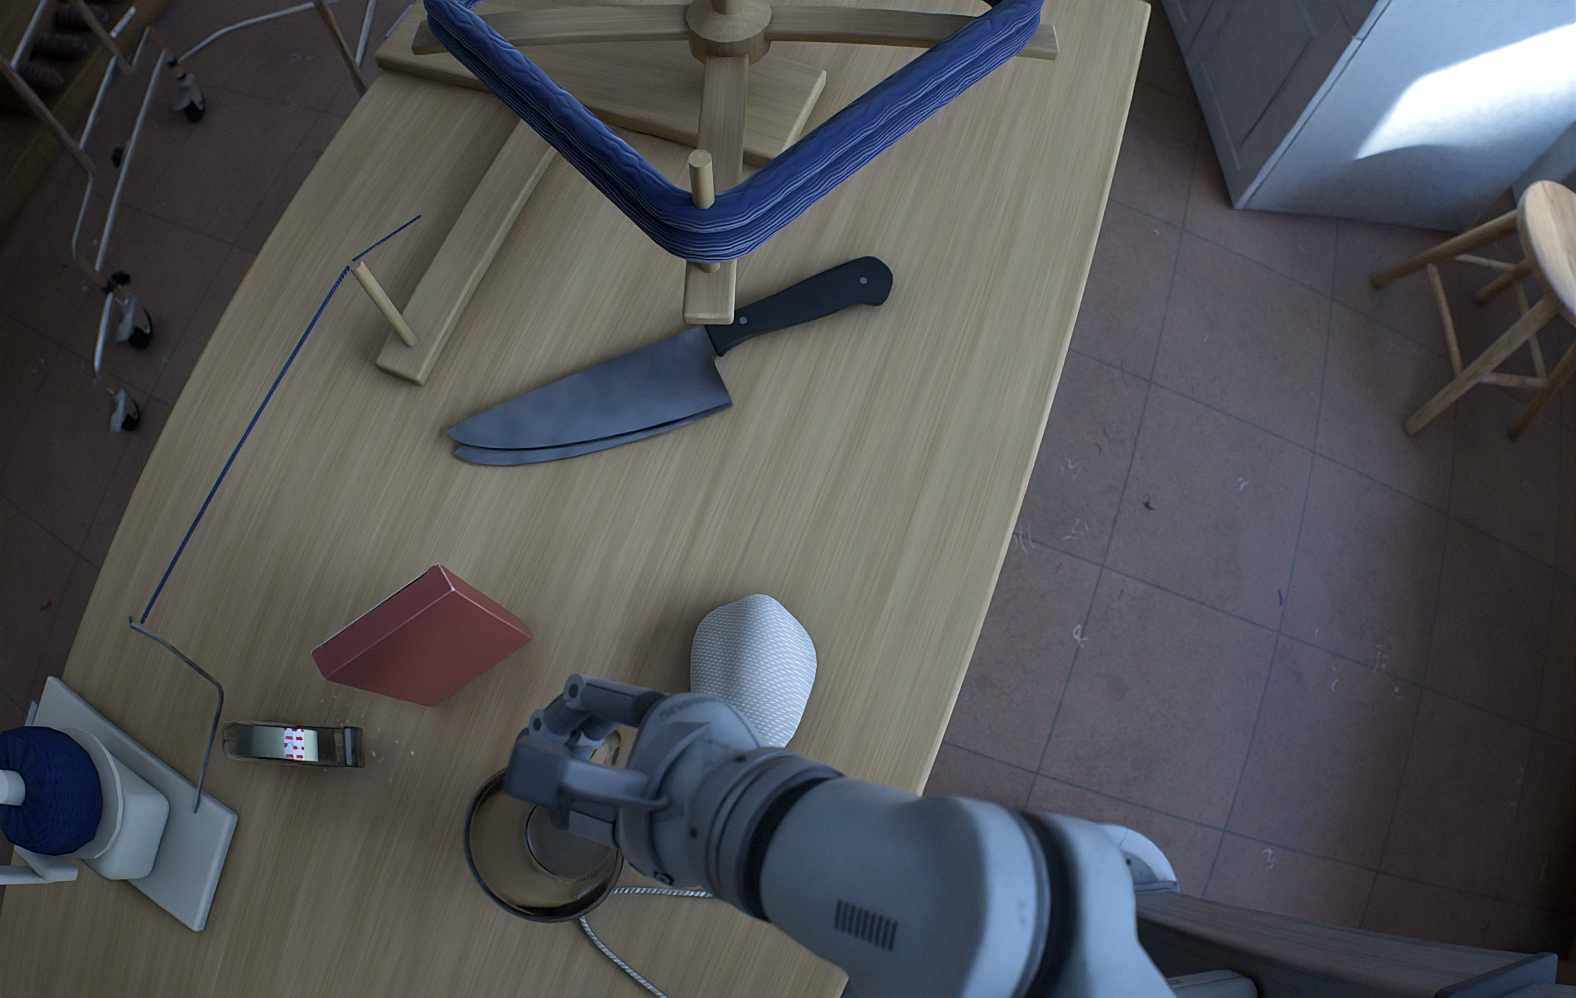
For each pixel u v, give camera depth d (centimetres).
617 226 67.6
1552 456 150.3
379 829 53.7
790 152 51.0
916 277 67.0
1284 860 126.4
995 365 65.0
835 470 62.3
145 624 56.8
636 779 31.1
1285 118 139.4
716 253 52.8
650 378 62.9
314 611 58.0
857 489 61.9
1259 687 135.3
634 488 61.5
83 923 49.0
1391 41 113.9
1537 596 140.9
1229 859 126.7
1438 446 149.7
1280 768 131.2
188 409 62.2
